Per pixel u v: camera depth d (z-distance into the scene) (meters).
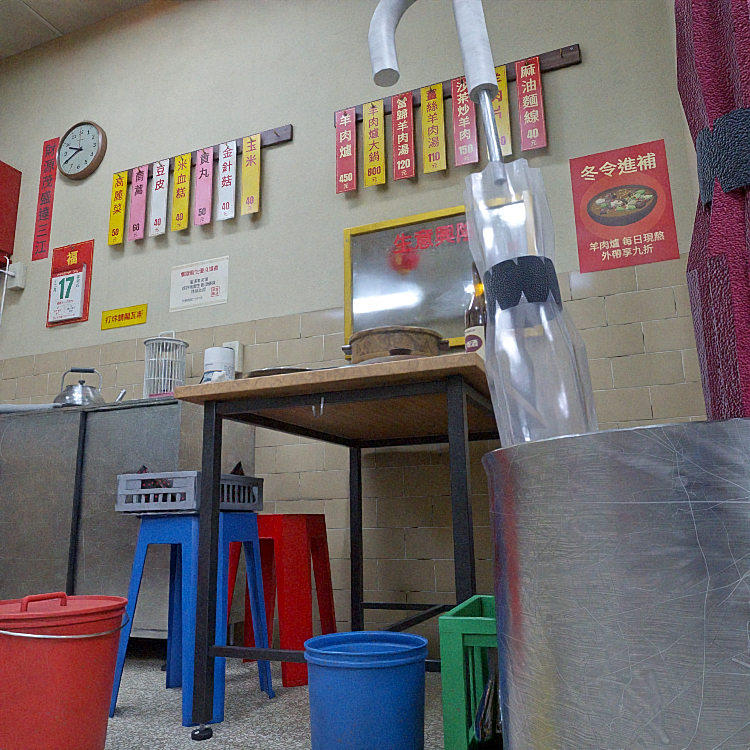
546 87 2.339
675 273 2.044
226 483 1.690
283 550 1.880
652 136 2.157
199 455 2.185
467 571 1.203
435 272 2.349
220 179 2.803
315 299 2.537
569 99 2.296
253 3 2.987
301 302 2.560
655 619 0.229
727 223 0.246
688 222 2.059
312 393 1.411
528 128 2.295
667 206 2.092
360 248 2.491
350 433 2.102
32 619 1.107
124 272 2.962
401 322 2.362
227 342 2.606
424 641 1.076
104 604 1.285
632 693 0.230
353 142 2.573
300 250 2.611
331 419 1.814
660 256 2.070
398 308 2.378
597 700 0.240
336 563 2.287
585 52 2.308
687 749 0.217
